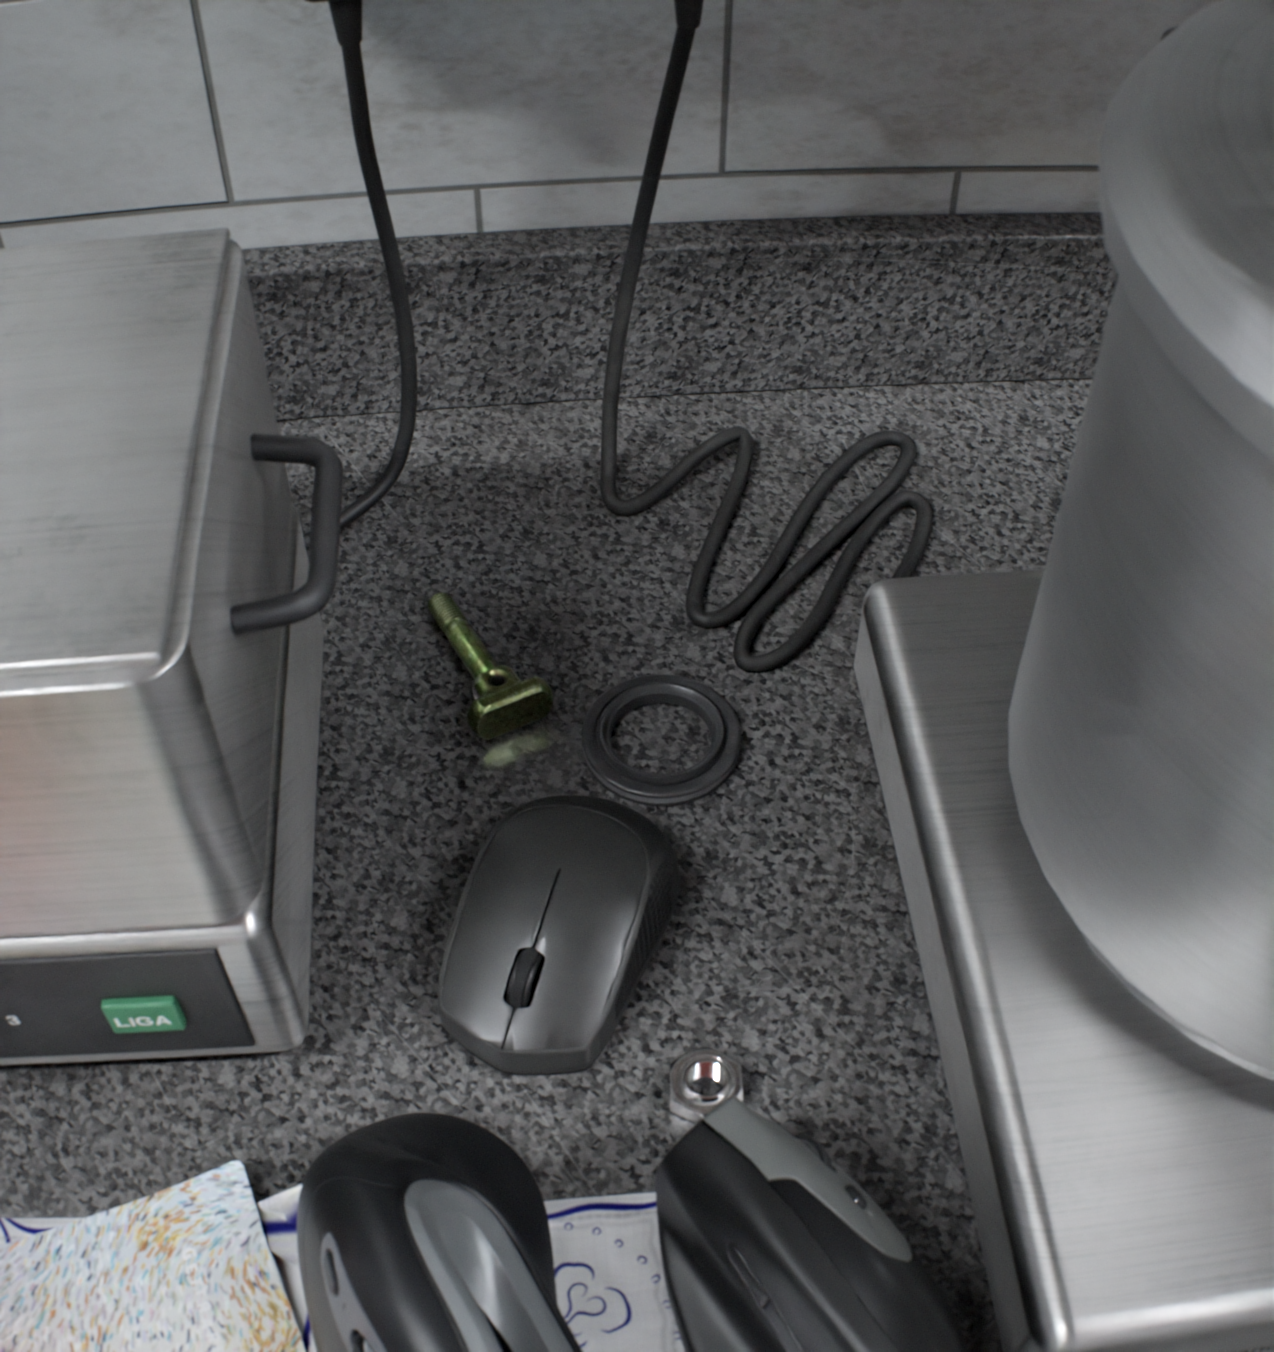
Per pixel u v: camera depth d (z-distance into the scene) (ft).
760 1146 1.367
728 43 1.975
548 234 2.143
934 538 2.146
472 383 2.271
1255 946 1.252
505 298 2.163
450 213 2.130
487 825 1.834
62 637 1.158
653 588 2.078
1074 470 1.337
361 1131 1.507
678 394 2.326
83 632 1.161
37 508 1.247
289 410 2.271
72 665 1.145
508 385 2.280
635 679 1.950
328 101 1.979
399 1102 1.609
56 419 1.318
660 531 2.146
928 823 1.607
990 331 2.287
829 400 2.329
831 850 1.818
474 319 2.185
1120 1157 1.362
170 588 1.195
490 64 1.965
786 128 2.080
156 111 1.957
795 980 1.709
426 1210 1.311
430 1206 1.330
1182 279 0.983
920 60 2.016
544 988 1.604
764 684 1.976
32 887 1.330
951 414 2.314
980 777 1.631
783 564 2.110
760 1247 1.307
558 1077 1.631
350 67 1.744
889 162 2.134
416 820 1.837
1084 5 1.968
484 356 2.236
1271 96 1.064
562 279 2.149
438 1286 1.234
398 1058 1.641
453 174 2.084
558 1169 1.565
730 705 1.954
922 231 2.163
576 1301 1.474
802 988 1.703
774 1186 1.334
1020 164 2.152
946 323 2.269
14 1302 1.449
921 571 2.106
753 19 1.951
